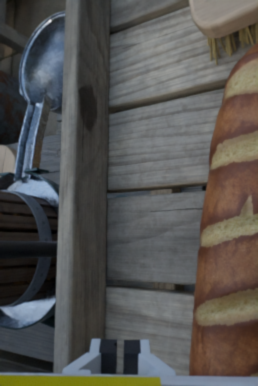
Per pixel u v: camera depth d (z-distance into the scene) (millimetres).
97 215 330
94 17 344
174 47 326
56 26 979
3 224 632
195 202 299
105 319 333
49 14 1693
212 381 159
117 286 343
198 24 266
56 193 724
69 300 295
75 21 325
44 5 1720
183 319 293
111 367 198
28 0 1790
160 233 313
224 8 255
